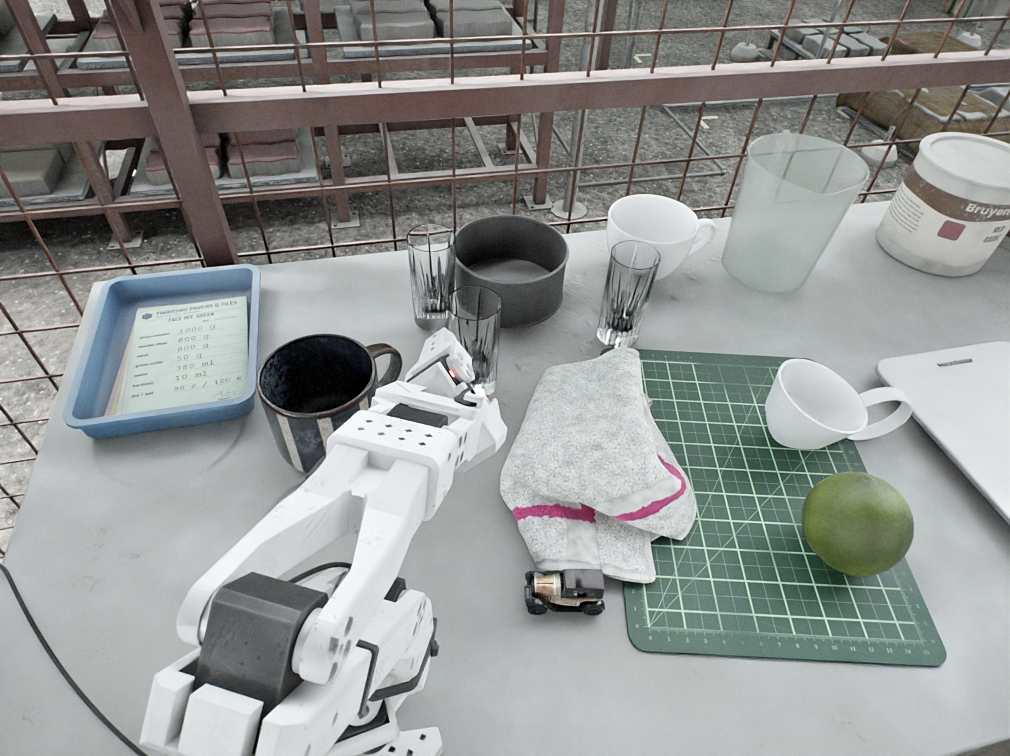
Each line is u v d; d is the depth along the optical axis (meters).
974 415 0.571
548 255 0.706
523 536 0.480
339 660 0.203
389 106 0.649
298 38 2.737
